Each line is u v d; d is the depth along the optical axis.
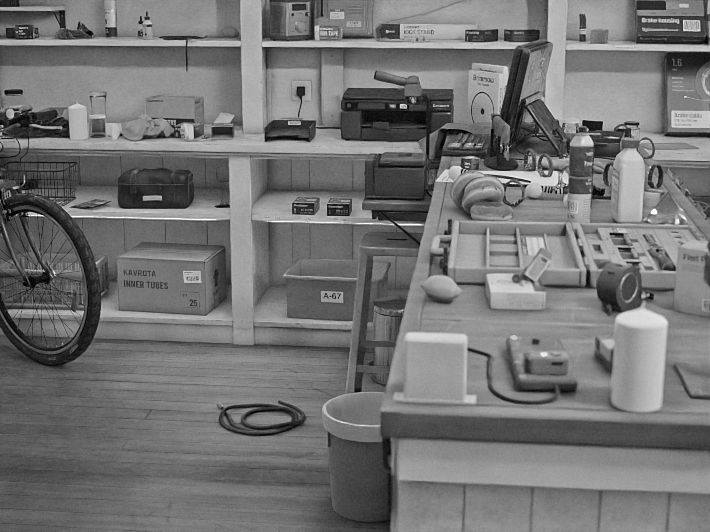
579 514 1.689
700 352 1.905
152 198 4.752
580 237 2.544
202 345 4.781
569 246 2.559
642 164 2.809
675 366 1.838
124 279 4.862
